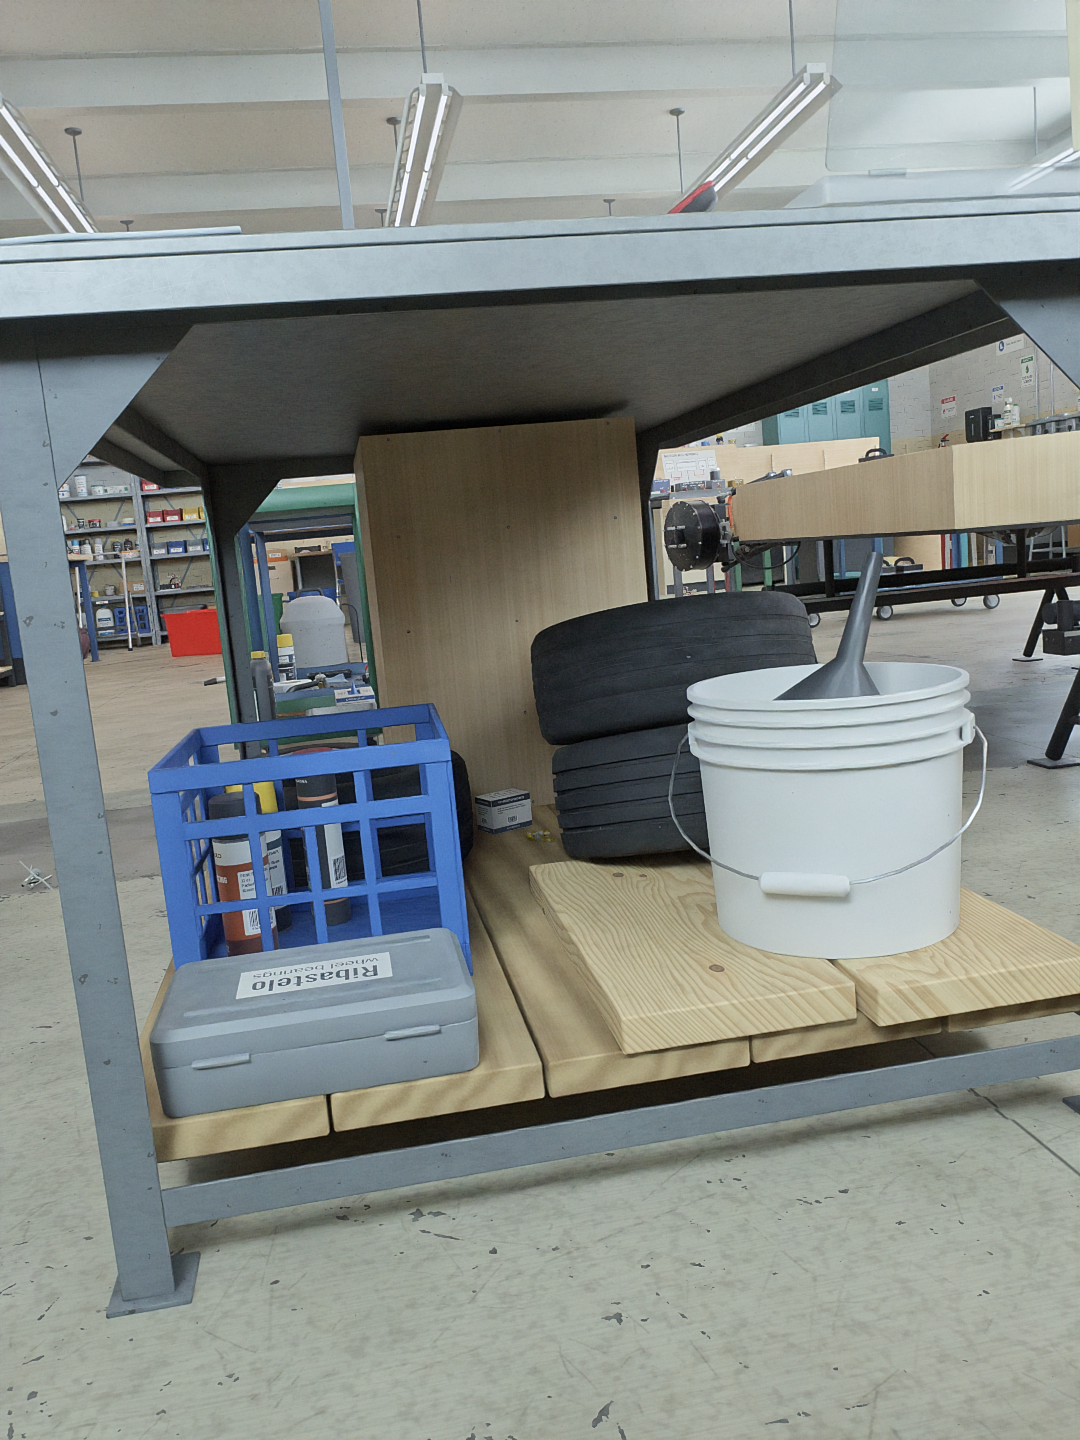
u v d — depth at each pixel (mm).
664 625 1489
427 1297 990
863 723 1131
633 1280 988
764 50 7507
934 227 956
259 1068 1057
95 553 10629
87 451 917
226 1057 1046
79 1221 1158
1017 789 2550
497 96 7233
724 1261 1003
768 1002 1116
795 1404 833
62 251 849
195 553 11006
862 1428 806
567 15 6882
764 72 7525
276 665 4950
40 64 6817
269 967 1189
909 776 1157
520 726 2158
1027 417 10840
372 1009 1068
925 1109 1226
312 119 8135
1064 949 1163
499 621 2126
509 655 2137
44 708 936
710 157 9658
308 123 8202
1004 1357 861
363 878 1680
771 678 1416
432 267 894
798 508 3455
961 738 1213
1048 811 2348
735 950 1242
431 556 2089
